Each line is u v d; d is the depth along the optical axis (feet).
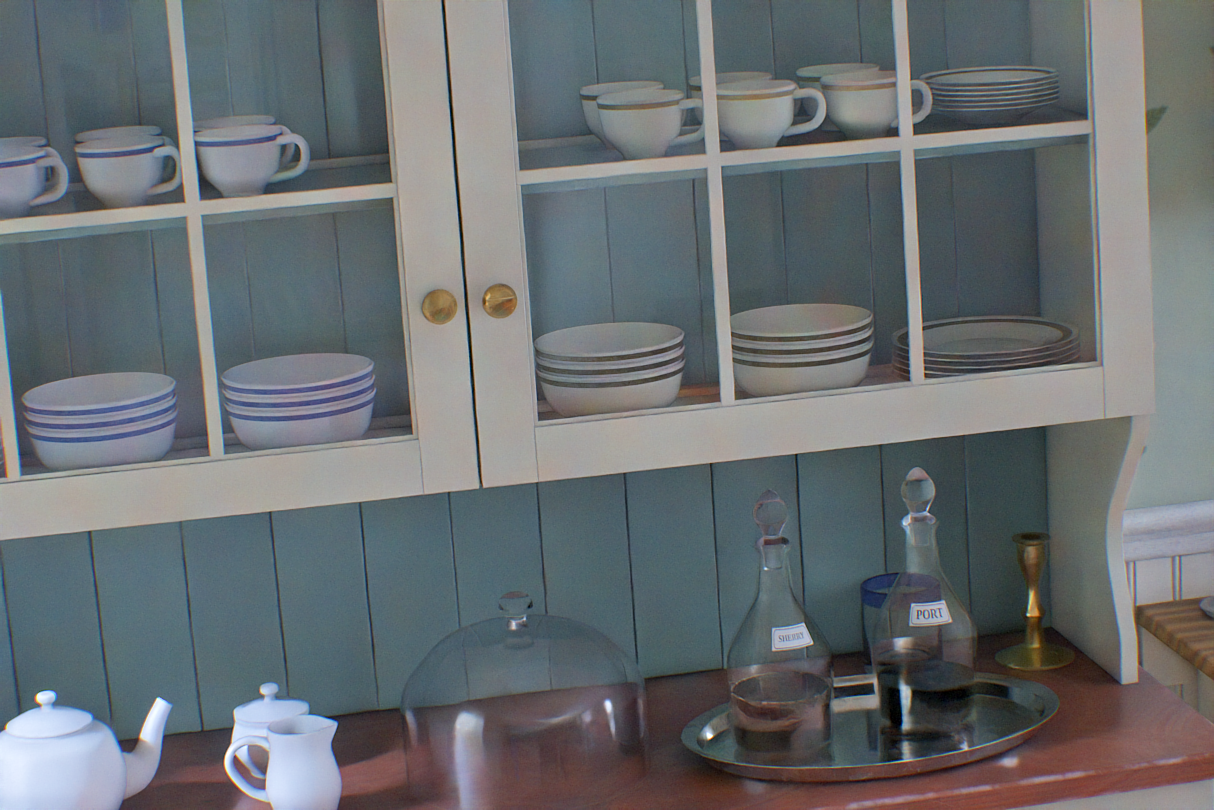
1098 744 9.231
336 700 10.063
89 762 8.831
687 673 10.300
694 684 10.167
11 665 9.819
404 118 8.739
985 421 9.288
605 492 10.100
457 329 8.899
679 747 9.507
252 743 8.963
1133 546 10.647
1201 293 10.541
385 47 8.699
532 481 9.040
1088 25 9.106
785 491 10.225
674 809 8.927
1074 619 10.257
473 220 8.841
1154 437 10.617
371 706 10.092
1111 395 9.354
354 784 9.354
